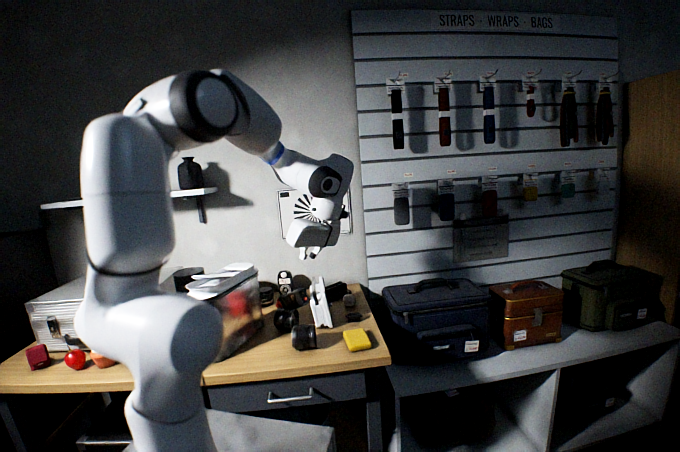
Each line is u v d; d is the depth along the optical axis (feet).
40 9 3.341
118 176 1.135
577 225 4.411
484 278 4.388
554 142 4.171
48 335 2.758
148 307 1.196
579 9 3.989
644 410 3.938
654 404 3.805
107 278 1.213
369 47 3.744
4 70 3.403
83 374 2.447
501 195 4.214
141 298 1.263
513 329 3.594
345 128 3.952
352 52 3.812
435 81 3.677
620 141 4.361
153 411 1.228
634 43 4.144
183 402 1.306
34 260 3.386
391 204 4.082
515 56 3.941
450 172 4.091
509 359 3.461
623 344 3.426
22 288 3.171
